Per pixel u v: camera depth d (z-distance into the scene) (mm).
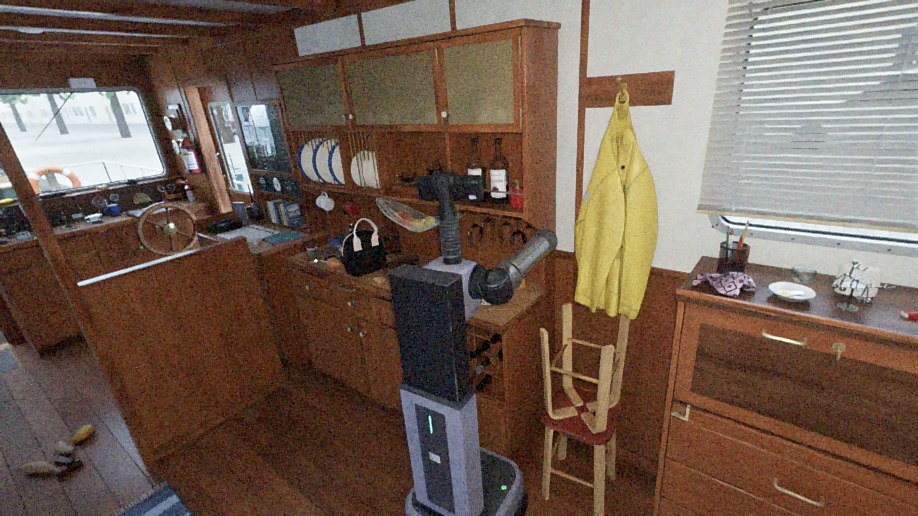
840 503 1294
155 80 4029
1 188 6376
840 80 1221
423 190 1422
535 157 1696
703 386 1421
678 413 1484
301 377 3003
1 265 3208
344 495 2100
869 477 1227
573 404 1890
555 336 2188
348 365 2648
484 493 1771
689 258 1662
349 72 2056
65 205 3709
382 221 2682
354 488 2133
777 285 1328
